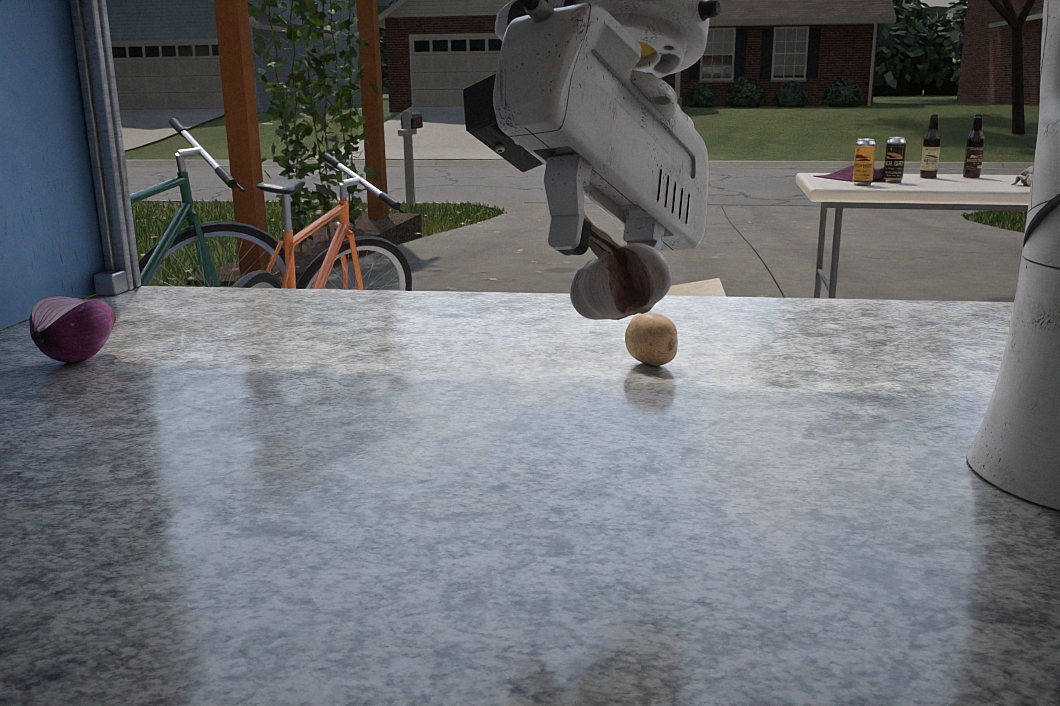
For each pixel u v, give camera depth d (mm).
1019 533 521
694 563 493
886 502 562
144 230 8701
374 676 401
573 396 759
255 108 5522
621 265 520
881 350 881
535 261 6177
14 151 1011
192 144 3139
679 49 543
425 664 409
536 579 478
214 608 454
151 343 930
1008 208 3065
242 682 397
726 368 830
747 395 757
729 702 381
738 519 542
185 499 575
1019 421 569
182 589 471
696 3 531
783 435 670
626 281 517
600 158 495
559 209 499
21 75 1020
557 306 1068
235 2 5245
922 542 512
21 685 396
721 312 1033
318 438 674
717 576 479
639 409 727
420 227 8322
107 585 476
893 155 3255
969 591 462
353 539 522
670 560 496
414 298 1116
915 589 465
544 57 461
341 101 7151
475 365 846
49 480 605
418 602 458
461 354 881
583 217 498
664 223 569
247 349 905
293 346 914
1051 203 532
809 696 384
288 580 479
